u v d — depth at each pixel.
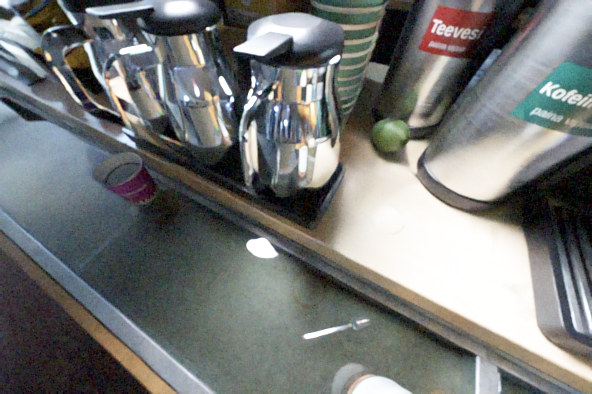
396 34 1.722
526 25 0.195
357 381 0.240
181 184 0.413
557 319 0.212
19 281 1.103
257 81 0.173
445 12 0.261
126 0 0.234
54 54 0.215
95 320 0.284
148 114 0.306
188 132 0.258
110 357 0.923
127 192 0.344
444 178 0.301
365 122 0.445
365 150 0.394
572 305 0.220
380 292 0.303
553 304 0.221
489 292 0.250
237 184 0.305
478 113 0.239
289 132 0.186
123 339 0.267
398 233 0.294
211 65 0.216
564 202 0.296
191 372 0.252
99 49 0.248
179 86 0.218
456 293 0.249
